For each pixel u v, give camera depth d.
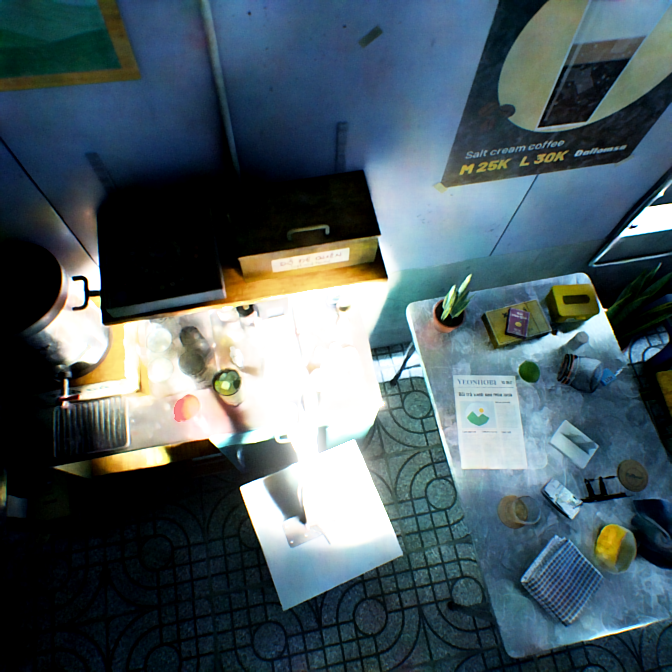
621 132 1.322
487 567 1.446
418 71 1.024
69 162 1.060
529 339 1.702
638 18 1.008
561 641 1.387
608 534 1.445
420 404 2.379
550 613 1.389
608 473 1.559
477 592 2.099
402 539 2.160
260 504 1.396
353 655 1.997
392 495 2.224
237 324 1.617
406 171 1.301
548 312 1.751
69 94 0.918
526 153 1.327
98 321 1.345
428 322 1.716
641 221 1.907
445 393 1.628
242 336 1.603
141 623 2.003
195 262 1.140
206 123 1.038
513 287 1.780
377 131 1.153
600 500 1.467
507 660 2.014
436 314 1.644
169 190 1.194
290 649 1.994
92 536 2.109
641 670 2.023
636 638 2.064
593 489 1.539
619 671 2.018
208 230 1.171
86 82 0.886
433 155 1.265
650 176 1.549
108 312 1.094
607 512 1.517
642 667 2.027
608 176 1.504
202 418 1.503
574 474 1.553
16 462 1.992
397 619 2.049
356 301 1.666
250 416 1.512
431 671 1.989
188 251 1.149
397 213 1.463
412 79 1.039
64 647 1.962
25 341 1.145
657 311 2.007
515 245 1.784
